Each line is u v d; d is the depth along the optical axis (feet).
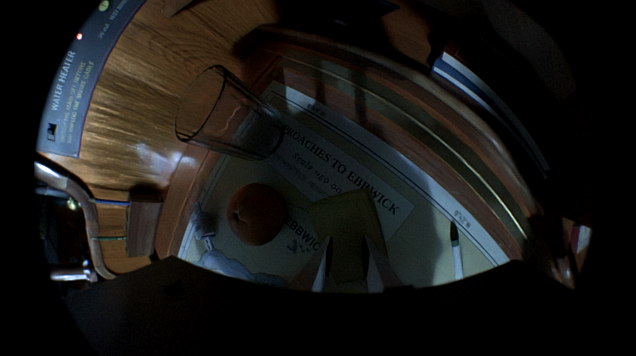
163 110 0.608
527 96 0.256
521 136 0.317
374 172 0.536
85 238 2.920
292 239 0.595
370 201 0.500
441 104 0.429
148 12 0.201
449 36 0.430
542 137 0.232
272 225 0.496
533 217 0.285
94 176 0.361
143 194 0.688
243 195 0.485
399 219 0.498
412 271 0.462
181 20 0.360
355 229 0.484
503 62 0.295
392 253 0.492
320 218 0.521
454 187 0.448
